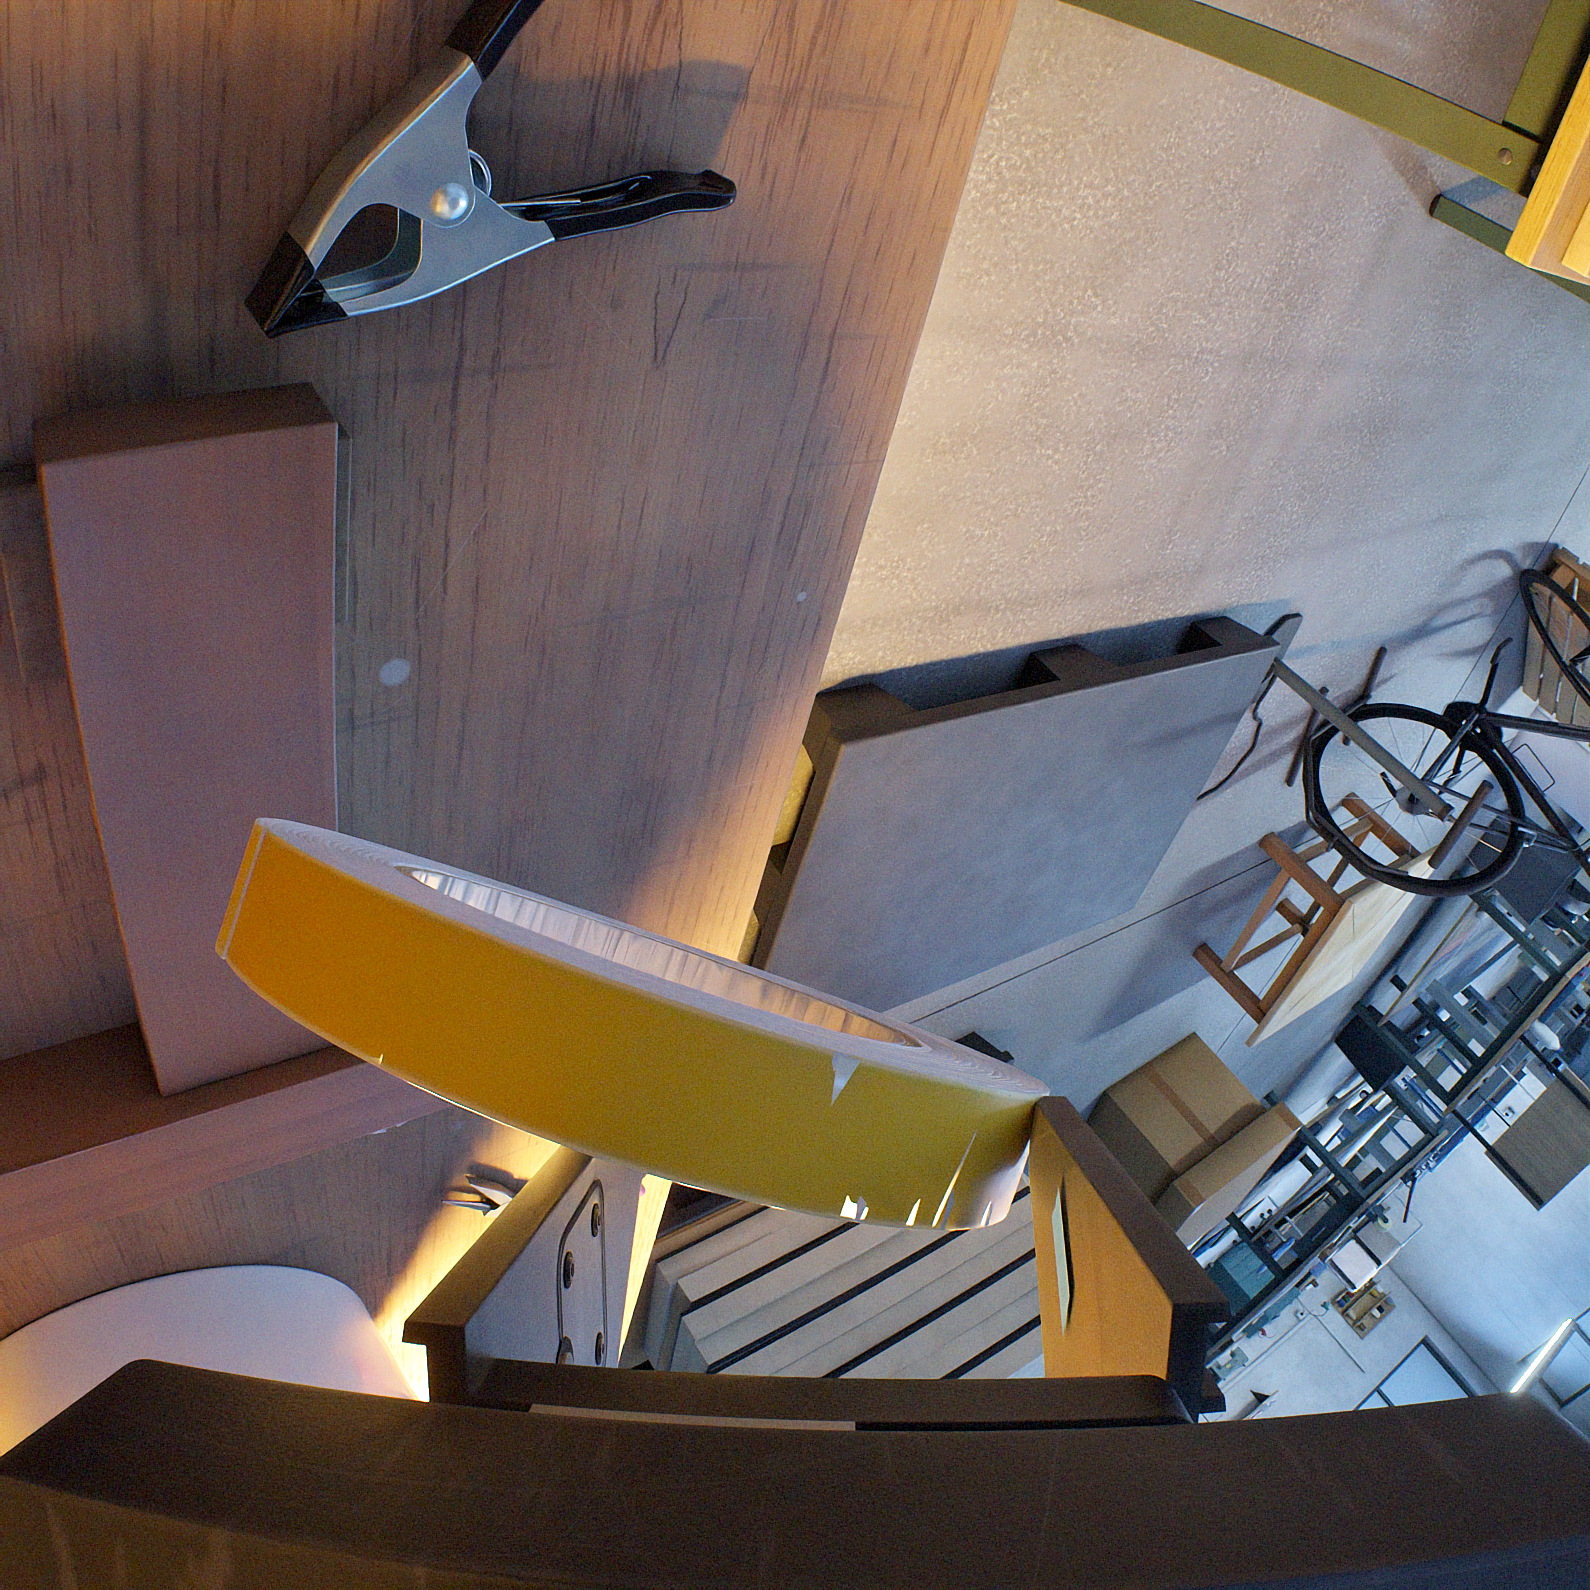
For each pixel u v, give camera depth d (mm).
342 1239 491
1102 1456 66
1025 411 1746
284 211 222
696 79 252
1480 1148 12020
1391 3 1552
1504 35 1740
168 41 186
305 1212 462
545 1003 122
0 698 254
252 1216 443
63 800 281
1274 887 3648
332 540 247
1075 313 1663
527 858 399
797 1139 125
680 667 380
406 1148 471
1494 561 3330
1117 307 1701
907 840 2095
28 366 211
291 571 246
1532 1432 62
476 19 207
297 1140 360
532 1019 121
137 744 250
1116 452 1933
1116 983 3708
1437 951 6127
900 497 1724
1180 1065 4597
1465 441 2679
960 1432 70
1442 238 2052
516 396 284
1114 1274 104
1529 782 3099
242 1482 59
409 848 365
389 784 343
